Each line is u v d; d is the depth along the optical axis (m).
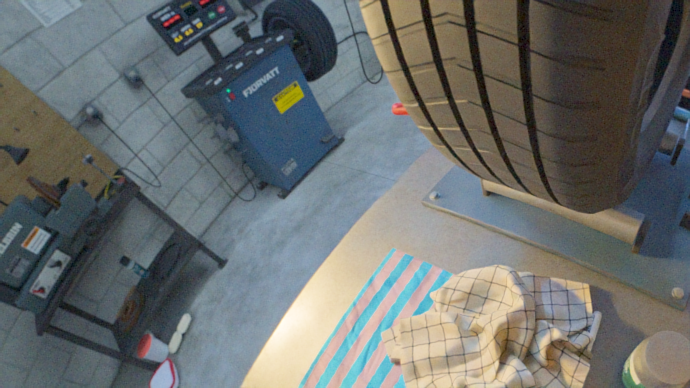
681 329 0.449
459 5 0.109
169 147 1.116
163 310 1.414
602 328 0.447
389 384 0.412
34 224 0.452
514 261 0.484
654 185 0.538
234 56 1.000
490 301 0.452
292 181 1.696
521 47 0.126
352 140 1.916
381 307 0.453
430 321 0.430
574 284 0.462
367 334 0.438
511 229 0.492
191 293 1.459
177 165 1.226
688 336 0.445
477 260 0.484
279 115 1.352
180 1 0.609
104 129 0.695
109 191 0.838
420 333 0.432
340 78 2.035
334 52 1.381
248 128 1.219
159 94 0.883
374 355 0.427
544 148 0.193
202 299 1.442
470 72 0.149
